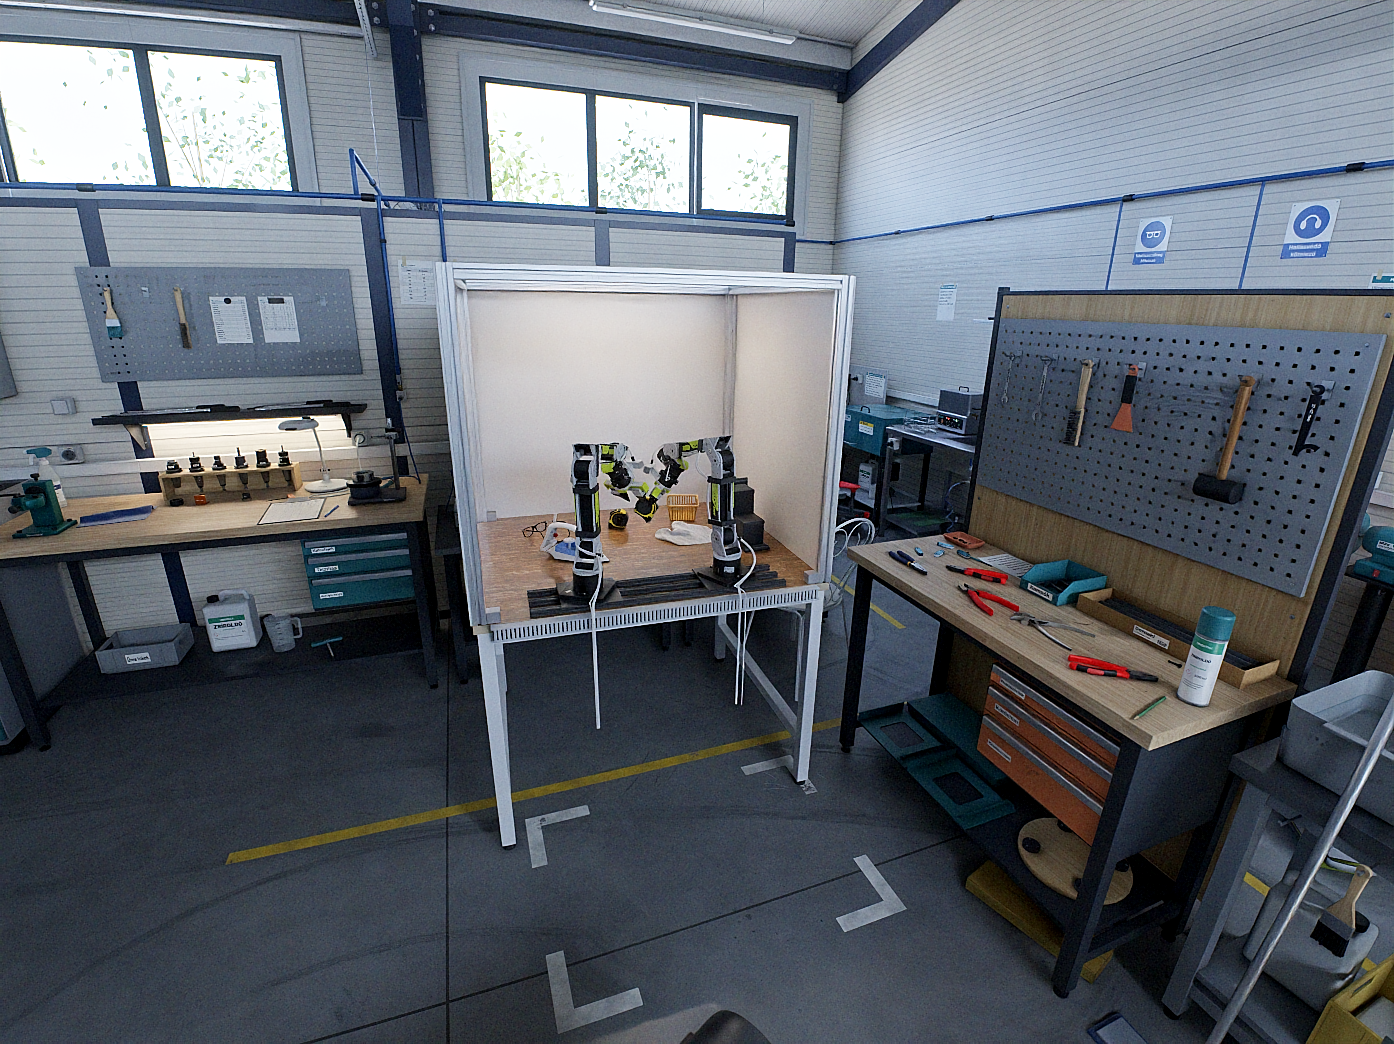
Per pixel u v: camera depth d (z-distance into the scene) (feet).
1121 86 11.978
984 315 15.920
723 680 10.249
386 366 10.432
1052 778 5.412
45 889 6.159
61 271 8.569
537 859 6.812
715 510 6.784
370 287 10.008
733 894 6.445
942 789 7.156
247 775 7.894
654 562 7.573
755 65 18.766
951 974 5.639
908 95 17.616
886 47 17.912
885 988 5.519
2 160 13.814
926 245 17.614
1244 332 5.037
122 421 8.861
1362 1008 4.577
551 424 8.884
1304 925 4.632
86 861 6.519
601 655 10.924
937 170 16.902
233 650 9.546
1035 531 7.312
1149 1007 5.317
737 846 7.042
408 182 16.373
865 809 7.597
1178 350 5.551
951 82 16.068
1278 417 4.872
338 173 16.400
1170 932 5.864
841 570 14.689
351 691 9.728
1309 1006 4.661
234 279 9.290
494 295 8.156
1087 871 5.042
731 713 9.408
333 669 10.307
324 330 9.911
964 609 6.211
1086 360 6.279
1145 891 5.832
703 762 8.369
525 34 16.508
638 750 8.577
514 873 6.633
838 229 21.542
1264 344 4.911
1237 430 5.046
